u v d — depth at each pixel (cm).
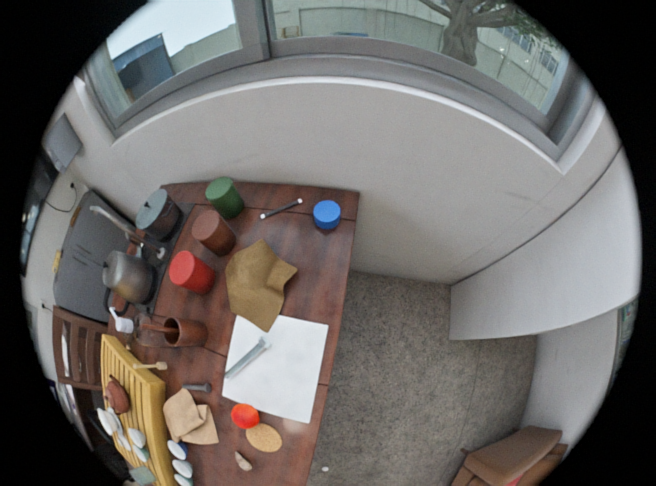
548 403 39.4
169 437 21.2
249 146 41.7
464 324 85.3
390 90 24.6
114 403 13.6
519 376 77.1
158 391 25.3
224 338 35.0
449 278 100.3
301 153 42.7
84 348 34.7
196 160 46.6
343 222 45.7
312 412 29.2
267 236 44.5
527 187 30.9
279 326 36.0
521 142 22.0
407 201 51.6
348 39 21.5
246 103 29.9
